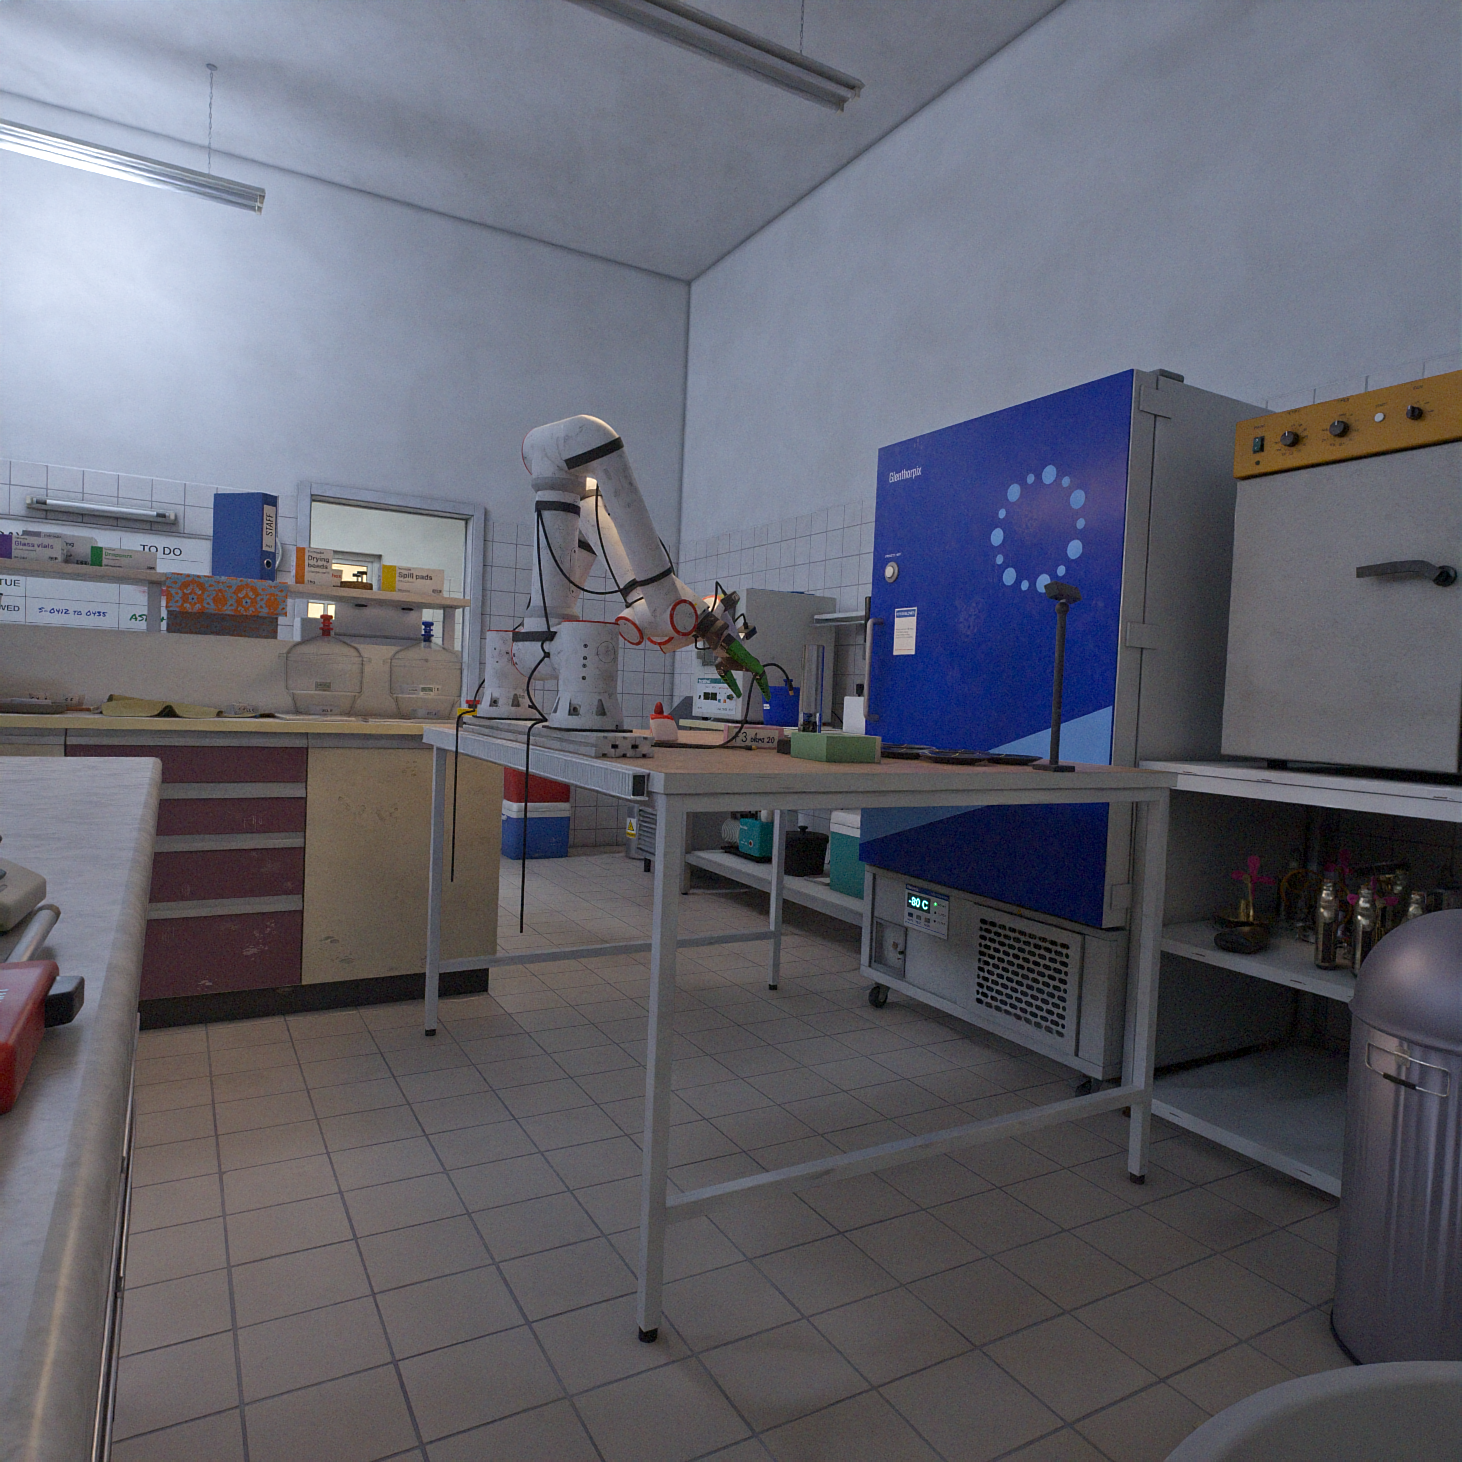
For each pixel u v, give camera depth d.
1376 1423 0.488
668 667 6.696
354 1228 1.855
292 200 5.418
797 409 5.456
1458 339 2.639
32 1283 0.213
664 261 6.329
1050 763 1.998
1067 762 2.339
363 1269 1.727
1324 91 2.965
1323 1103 2.467
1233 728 2.373
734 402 6.077
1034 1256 1.861
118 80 4.640
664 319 6.559
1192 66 3.356
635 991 3.395
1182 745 2.594
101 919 0.523
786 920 4.580
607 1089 2.552
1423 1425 0.493
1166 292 3.426
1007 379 4.075
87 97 4.790
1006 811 2.765
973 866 2.874
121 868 0.658
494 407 6.027
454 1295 1.665
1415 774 2.412
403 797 3.094
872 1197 2.056
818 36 4.116
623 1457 1.329
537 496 2.058
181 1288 1.651
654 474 6.580
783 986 3.530
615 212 5.709
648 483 6.562
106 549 3.112
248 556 3.360
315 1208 1.918
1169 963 2.613
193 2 4.076
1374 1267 1.559
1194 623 2.593
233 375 5.319
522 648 2.059
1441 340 2.675
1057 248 3.857
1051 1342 1.610
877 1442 1.376
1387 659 2.075
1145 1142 2.164
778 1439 1.374
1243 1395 1.505
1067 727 2.583
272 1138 2.200
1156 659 2.525
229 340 5.301
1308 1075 2.658
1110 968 2.497
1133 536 2.457
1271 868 2.821
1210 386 3.272
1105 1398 1.484
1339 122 2.924
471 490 5.984
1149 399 2.455
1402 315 2.762
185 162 5.159
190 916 2.813
